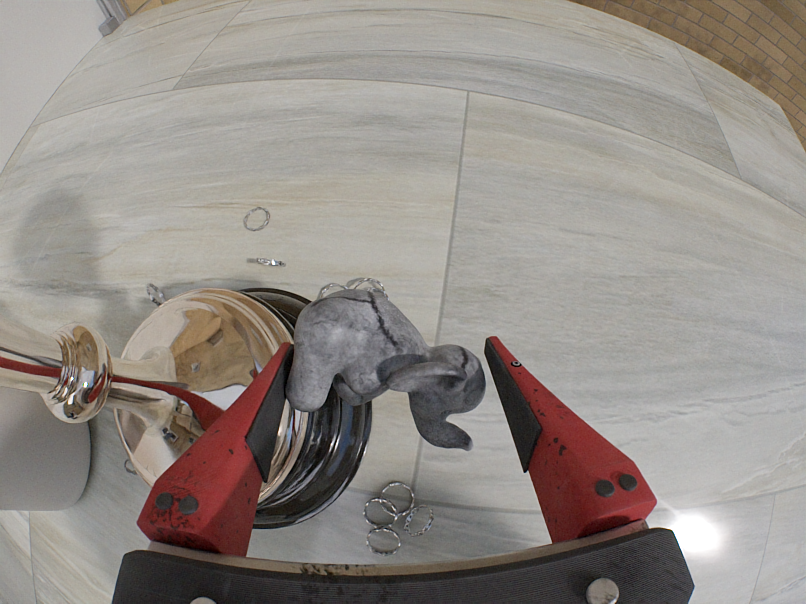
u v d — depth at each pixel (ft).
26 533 0.512
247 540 0.229
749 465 0.590
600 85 0.961
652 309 0.719
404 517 0.599
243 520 0.229
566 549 0.187
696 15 2.776
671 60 1.079
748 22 2.352
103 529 0.555
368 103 0.902
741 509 0.556
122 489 0.592
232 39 1.062
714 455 0.608
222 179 0.828
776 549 0.495
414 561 0.572
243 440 0.261
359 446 0.606
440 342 0.700
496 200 0.799
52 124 1.008
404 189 0.807
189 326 0.425
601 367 0.681
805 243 0.800
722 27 2.704
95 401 0.222
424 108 0.894
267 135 0.871
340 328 0.350
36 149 0.962
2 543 0.479
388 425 0.652
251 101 0.922
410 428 0.651
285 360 0.385
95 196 0.837
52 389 0.192
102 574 0.514
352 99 0.908
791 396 0.635
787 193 0.871
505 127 0.874
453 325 0.710
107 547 0.541
